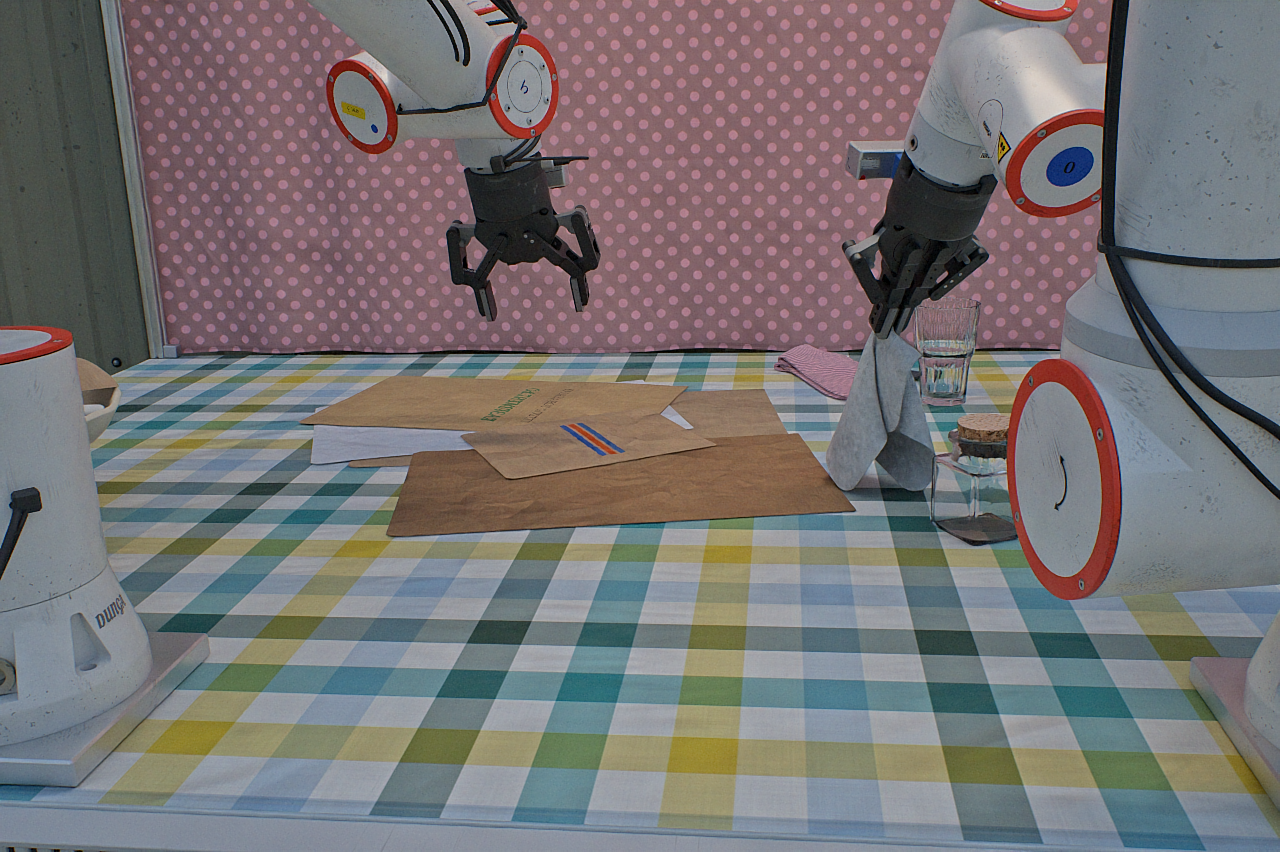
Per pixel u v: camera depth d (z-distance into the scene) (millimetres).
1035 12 806
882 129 1592
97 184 1882
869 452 1058
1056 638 795
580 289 1199
